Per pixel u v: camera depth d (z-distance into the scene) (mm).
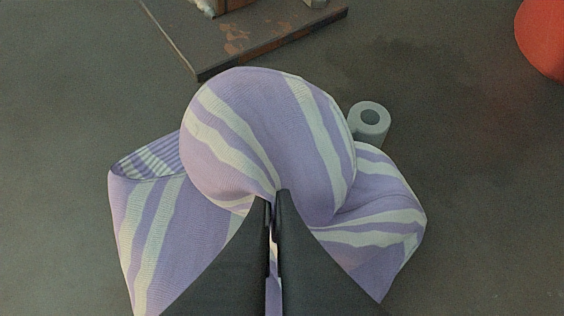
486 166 220
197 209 171
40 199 198
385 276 185
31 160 208
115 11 263
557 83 252
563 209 210
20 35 249
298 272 95
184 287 157
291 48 255
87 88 232
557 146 229
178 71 241
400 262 188
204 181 153
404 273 189
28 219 193
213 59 236
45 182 202
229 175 145
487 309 183
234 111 151
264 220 129
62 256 185
